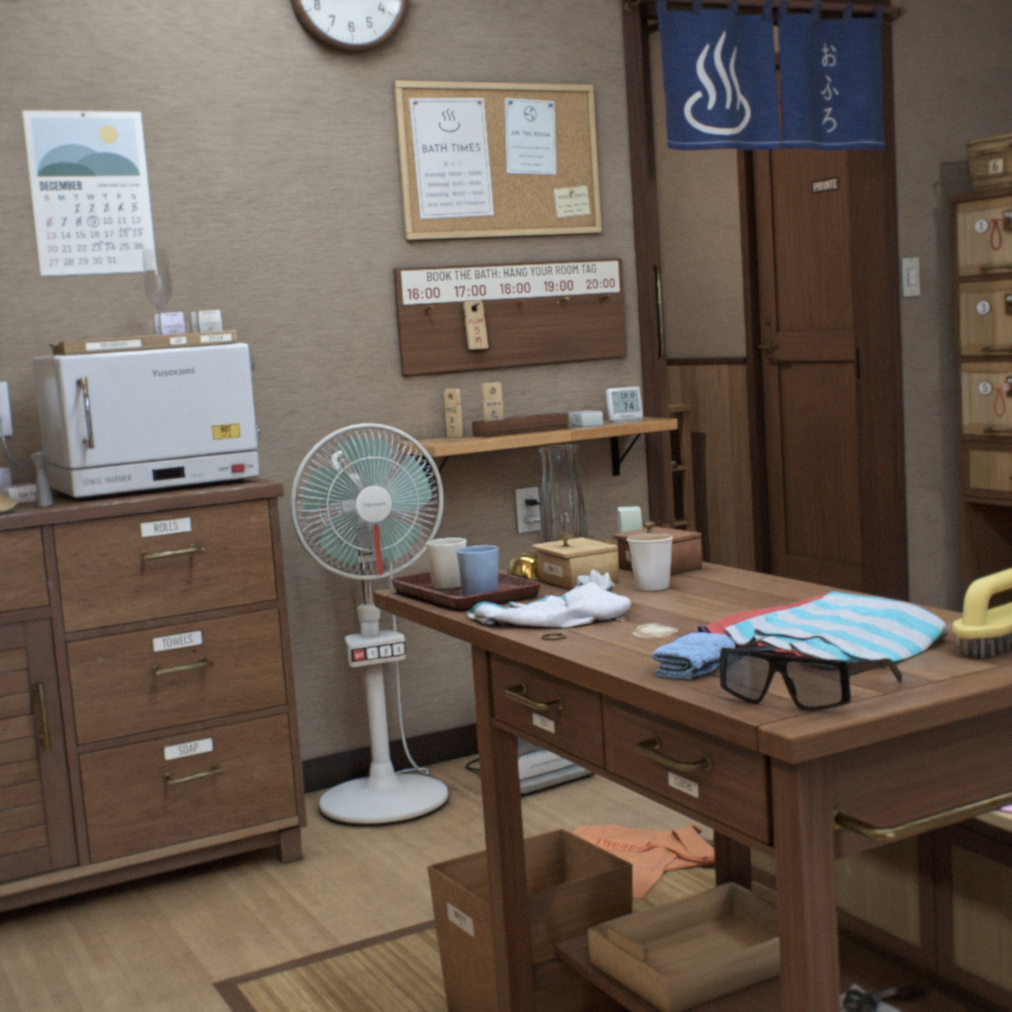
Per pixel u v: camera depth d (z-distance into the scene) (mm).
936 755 1485
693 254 5591
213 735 2944
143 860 2895
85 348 2828
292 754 3033
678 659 1582
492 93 3600
